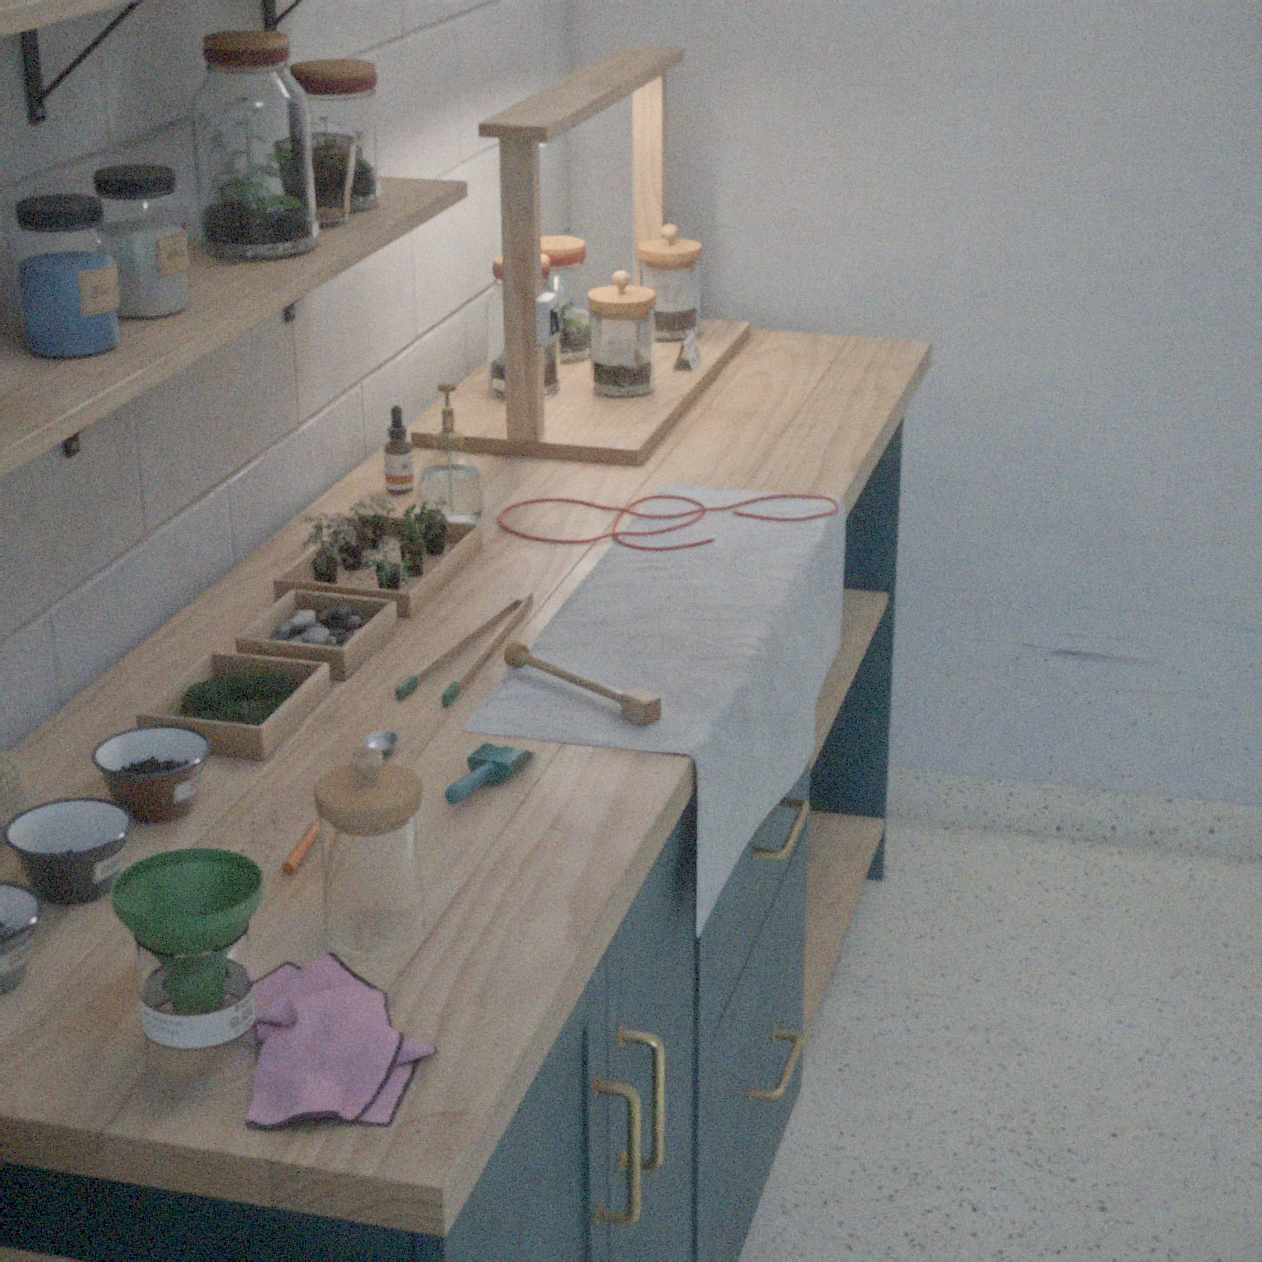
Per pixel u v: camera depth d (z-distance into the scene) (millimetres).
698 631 2392
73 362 1969
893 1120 3156
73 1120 1577
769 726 2399
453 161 3187
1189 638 3741
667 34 3603
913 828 3967
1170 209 3497
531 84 3491
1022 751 3895
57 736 2159
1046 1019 3395
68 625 2244
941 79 3516
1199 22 3386
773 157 3631
